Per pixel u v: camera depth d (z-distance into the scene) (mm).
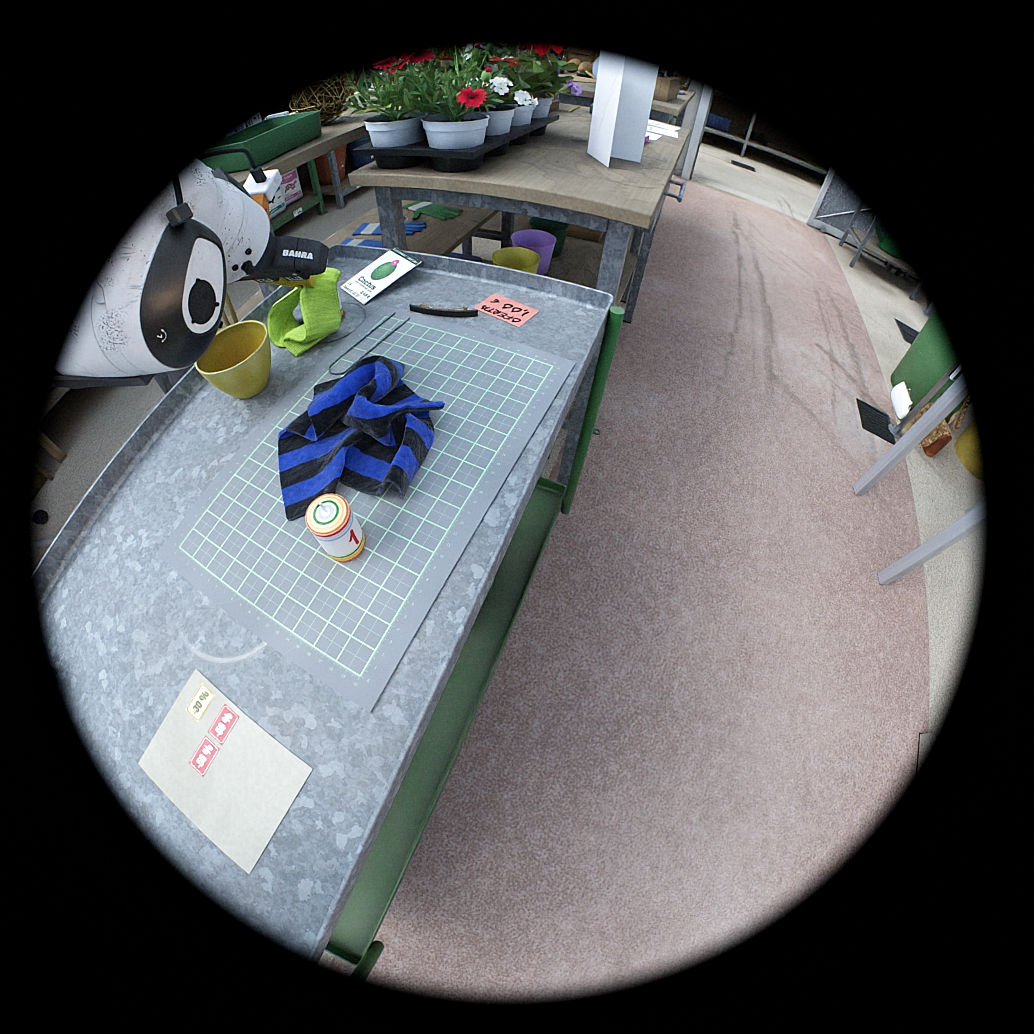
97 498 397
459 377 502
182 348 239
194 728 300
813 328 1773
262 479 426
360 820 281
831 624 1036
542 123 664
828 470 1311
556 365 518
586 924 691
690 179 2859
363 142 2160
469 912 703
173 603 356
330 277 488
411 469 412
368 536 398
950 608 1051
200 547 384
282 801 280
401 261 603
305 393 488
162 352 227
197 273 224
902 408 1457
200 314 241
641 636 1024
